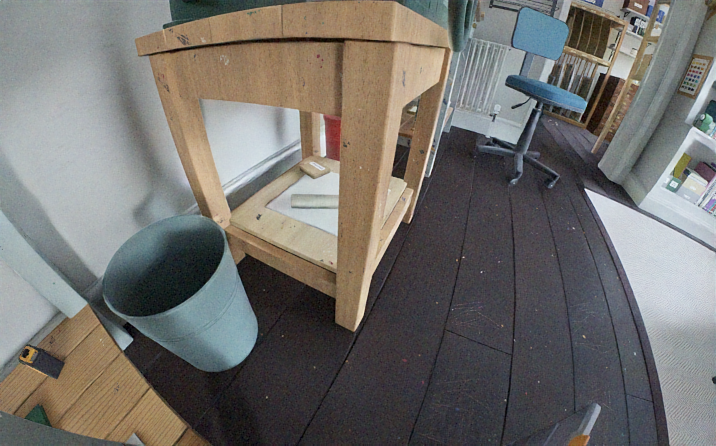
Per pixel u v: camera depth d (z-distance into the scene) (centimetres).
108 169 45.1
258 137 88.2
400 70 23.4
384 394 50.8
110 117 41.3
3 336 27.6
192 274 56.5
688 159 91.5
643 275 75.4
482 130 185.2
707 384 35.5
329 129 101.1
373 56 21.8
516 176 120.2
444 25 40.9
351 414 47.4
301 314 65.7
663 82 90.7
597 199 121.8
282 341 59.6
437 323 64.6
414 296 71.2
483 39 144.8
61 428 22.6
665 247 90.1
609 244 90.3
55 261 38.2
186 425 28.6
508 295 71.3
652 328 56.4
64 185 36.8
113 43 34.9
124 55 38.2
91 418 25.5
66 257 40.5
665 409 35.9
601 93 234.6
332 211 70.9
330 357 57.2
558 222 101.7
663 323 57.0
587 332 59.5
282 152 102.2
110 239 50.3
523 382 50.9
